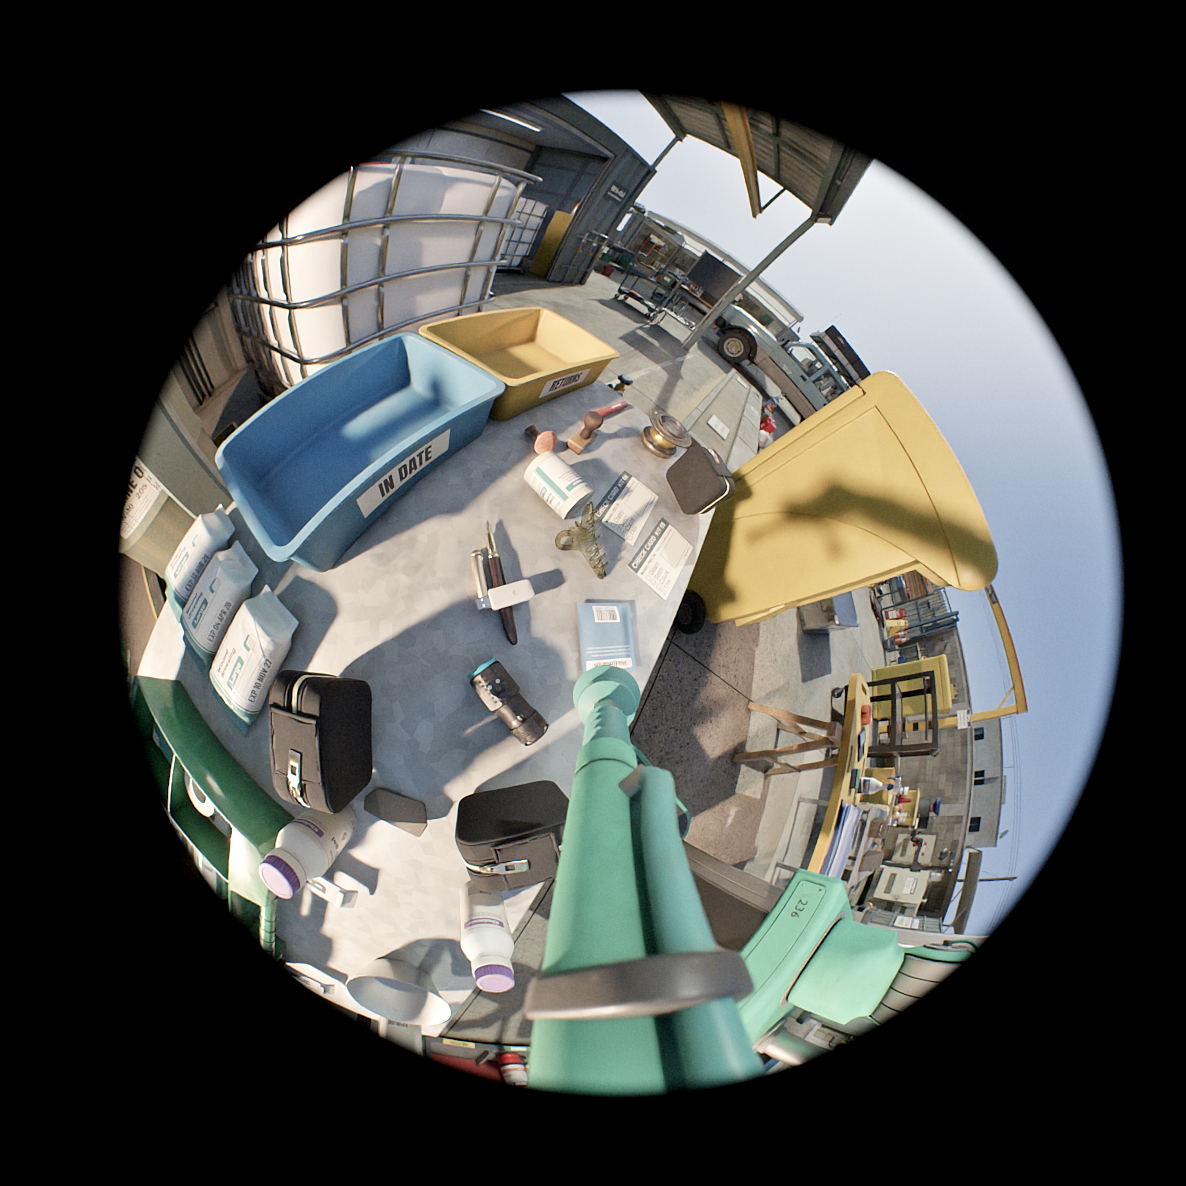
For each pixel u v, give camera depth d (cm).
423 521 25.0
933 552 40.6
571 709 27.5
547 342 43.0
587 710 11.0
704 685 132.4
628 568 36.8
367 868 10.5
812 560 75.6
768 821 127.5
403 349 21.7
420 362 23.8
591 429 35.9
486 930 9.4
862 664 291.9
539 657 27.6
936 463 35.0
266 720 10.2
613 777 5.2
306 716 8.8
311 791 7.2
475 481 29.4
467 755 20.9
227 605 8.3
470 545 27.2
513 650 26.5
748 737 137.9
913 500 43.8
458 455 29.1
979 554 28.4
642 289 459.7
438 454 25.0
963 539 32.0
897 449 44.7
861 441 53.7
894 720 140.2
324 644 16.4
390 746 17.4
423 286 42.1
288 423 13.0
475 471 29.8
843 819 64.1
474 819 14.6
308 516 17.2
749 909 30.1
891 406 41.5
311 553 14.1
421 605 23.0
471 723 22.2
